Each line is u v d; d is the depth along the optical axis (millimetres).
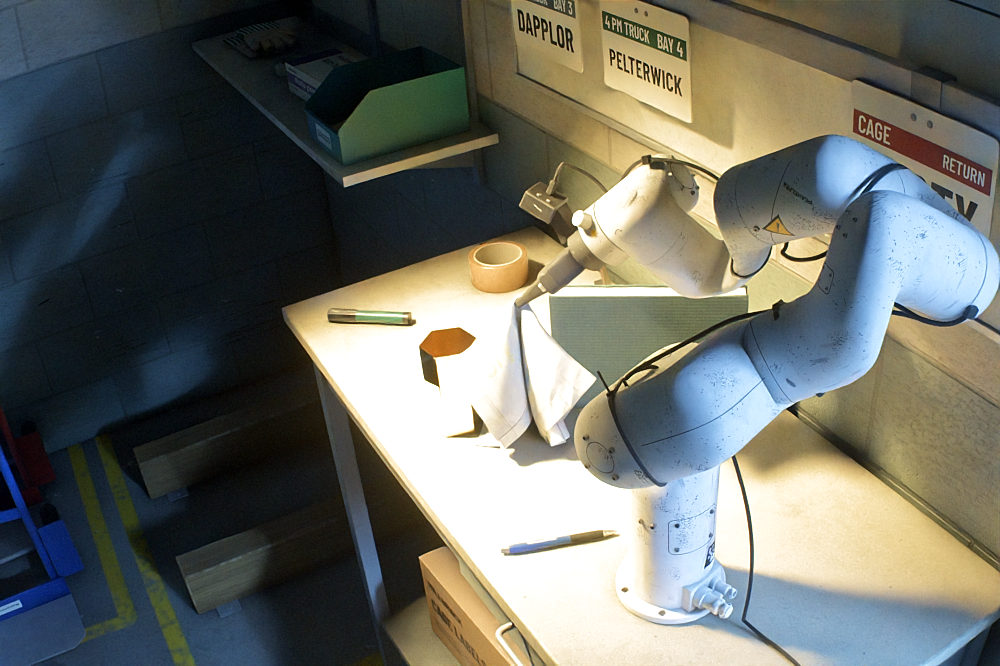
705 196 1469
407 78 2080
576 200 1815
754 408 871
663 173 1140
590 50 1571
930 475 1218
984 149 903
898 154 1011
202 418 3236
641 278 1705
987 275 811
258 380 3396
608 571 1204
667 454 898
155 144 2878
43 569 2670
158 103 2828
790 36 1100
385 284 1818
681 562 1093
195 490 2937
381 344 1656
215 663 2375
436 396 1416
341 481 1961
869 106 1025
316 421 3078
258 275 3235
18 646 2411
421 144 1952
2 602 2470
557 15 1521
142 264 3021
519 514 1300
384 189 2717
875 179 861
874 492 1272
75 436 3147
